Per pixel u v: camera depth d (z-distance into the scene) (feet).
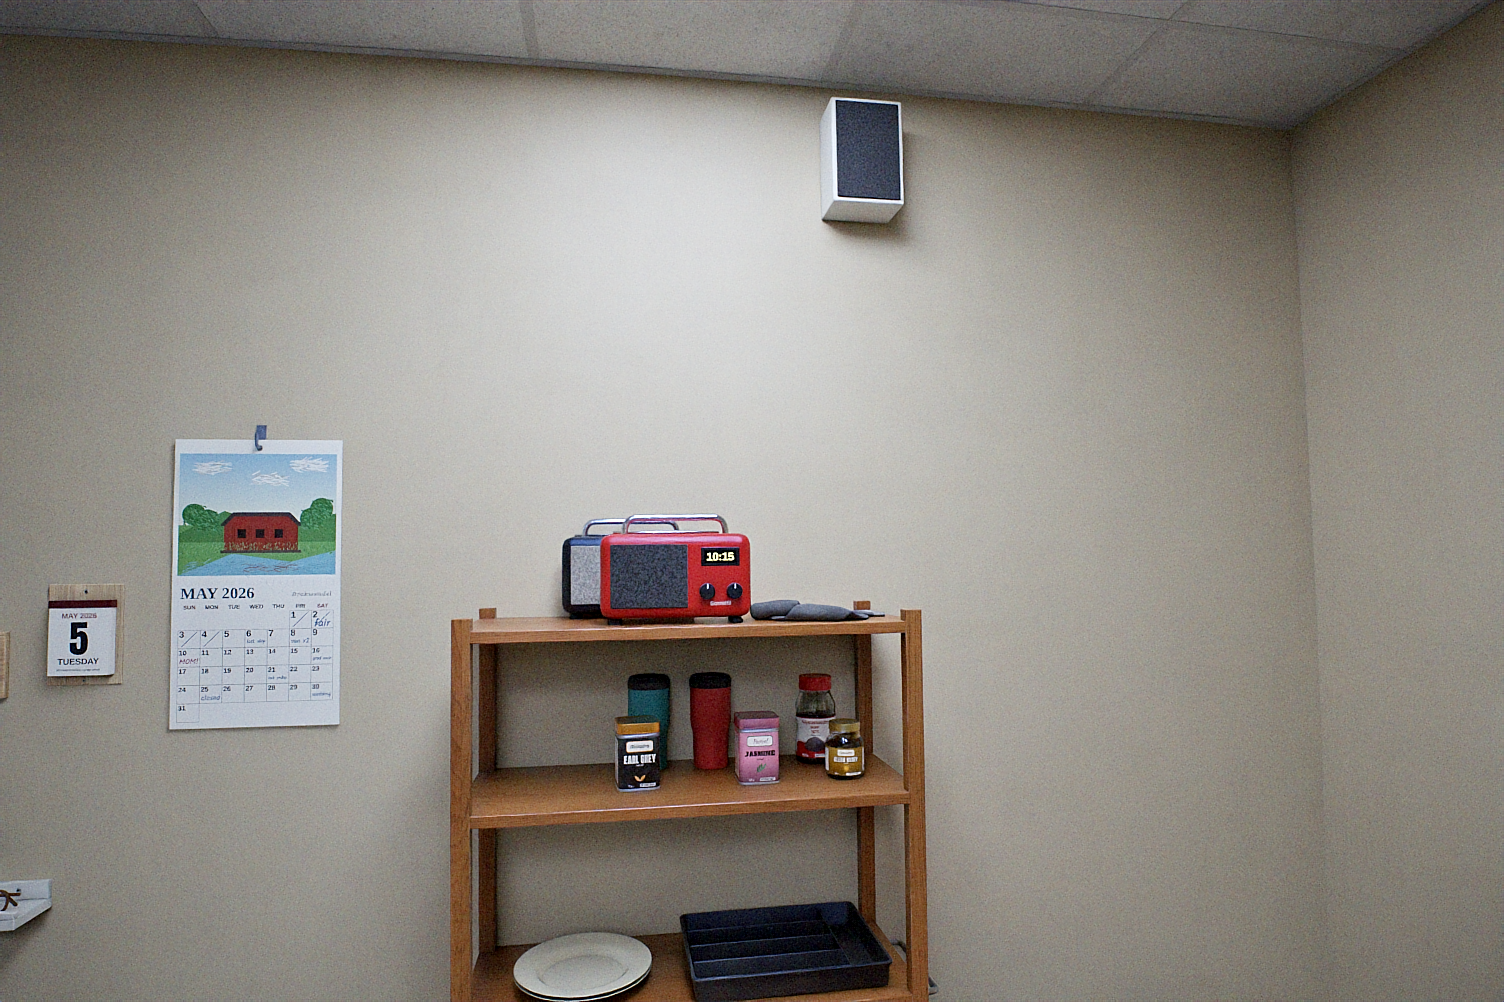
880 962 4.747
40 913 4.920
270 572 5.222
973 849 5.864
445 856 5.310
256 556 5.214
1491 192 5.068
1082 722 6.050
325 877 5.189
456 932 4.307
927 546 5.942
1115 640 6.129
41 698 4.993
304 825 5.188
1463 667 5.263
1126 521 6.199
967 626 5.954
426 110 5.567
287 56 5.444
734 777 5.100
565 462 5.577
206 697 5.124
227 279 5.306
